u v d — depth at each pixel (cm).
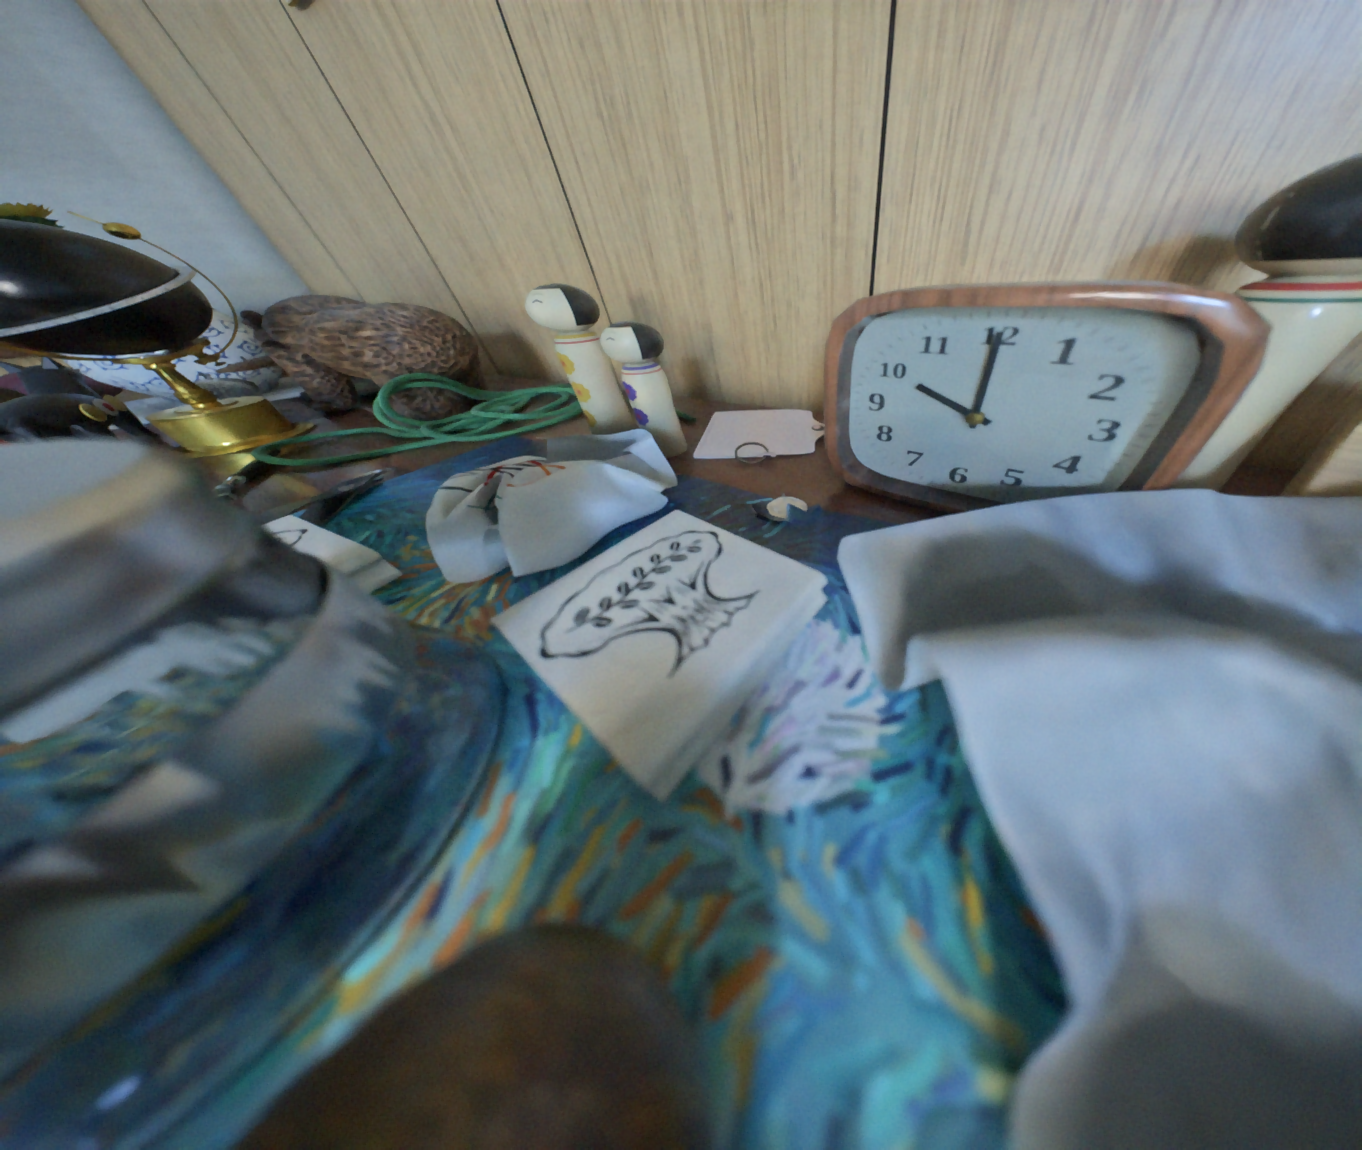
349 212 55.8
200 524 6.9
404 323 36.2
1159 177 20.9
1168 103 19.4
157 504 6.3
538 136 35.5
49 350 28.4
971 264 27.0
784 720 12.1
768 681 13.3
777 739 11.6
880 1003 7.4
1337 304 15.1
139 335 29.9
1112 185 21.9
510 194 41.0
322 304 38.8
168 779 5.8
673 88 28.4
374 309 36.0
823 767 10.9
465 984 5.1
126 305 28.0
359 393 49.3
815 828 9.7
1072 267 24.8
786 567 14.9
